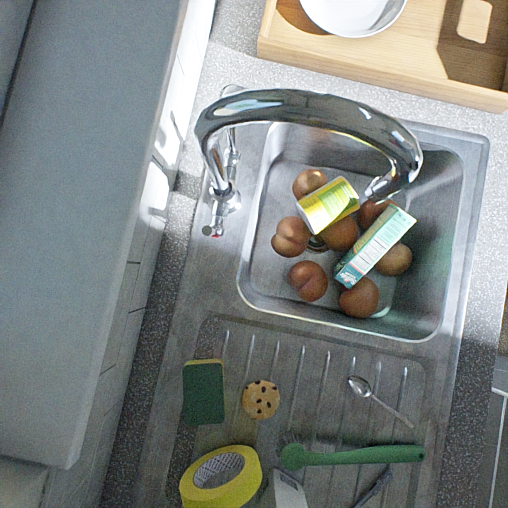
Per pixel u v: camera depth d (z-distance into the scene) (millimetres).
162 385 535
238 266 553
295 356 546
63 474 370
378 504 527
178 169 569
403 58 576
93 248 364
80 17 387
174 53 397
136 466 528
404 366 545
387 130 213
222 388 508
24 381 352
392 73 539
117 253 364
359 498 527
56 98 379
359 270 598
